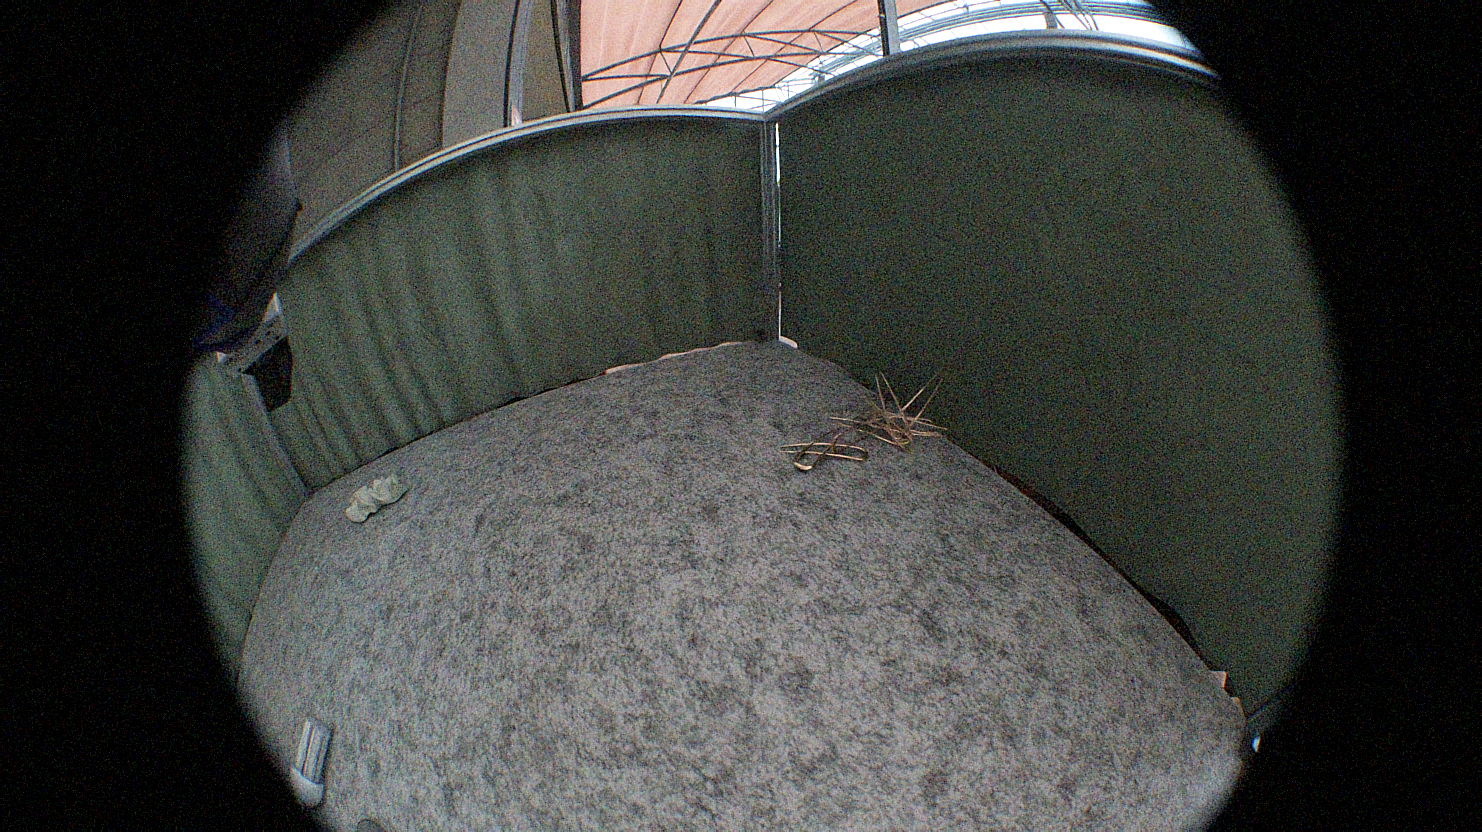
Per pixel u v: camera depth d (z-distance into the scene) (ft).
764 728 0.617
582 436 1.657
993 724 0.530
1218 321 0.287
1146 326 0.579
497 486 1.319
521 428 1.757
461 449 1.589
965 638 0.757
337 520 0.947
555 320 2.016
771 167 1.955
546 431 1.714
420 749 0.327
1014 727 0.503
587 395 2.067
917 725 0.582
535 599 0.872
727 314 2.633
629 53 6.858
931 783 0.446
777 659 0.771
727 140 1.783
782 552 1.066
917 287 1.522
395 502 1.162
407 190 0.855
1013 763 0.420
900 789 0.451
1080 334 0.837
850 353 2.088
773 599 0.925
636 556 1.048
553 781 0.427
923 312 1.553
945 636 0.775
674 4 4.233
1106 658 0.549
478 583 0.881
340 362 1.066
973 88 0.658
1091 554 0.889
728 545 1.094
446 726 0.435
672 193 1.892
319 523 0.873
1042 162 0.638
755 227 2.325
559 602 0.877
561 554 1.034
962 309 1.275
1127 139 0.291
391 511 1.102
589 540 1.095
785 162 1.964
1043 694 0.548
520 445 1.604
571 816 0.360
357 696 0.319
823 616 0.872
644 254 2.077
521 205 1.440
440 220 1.153
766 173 1.955
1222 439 0.351
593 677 0.695
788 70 14.766
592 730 0.571
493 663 0.659
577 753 0.510
